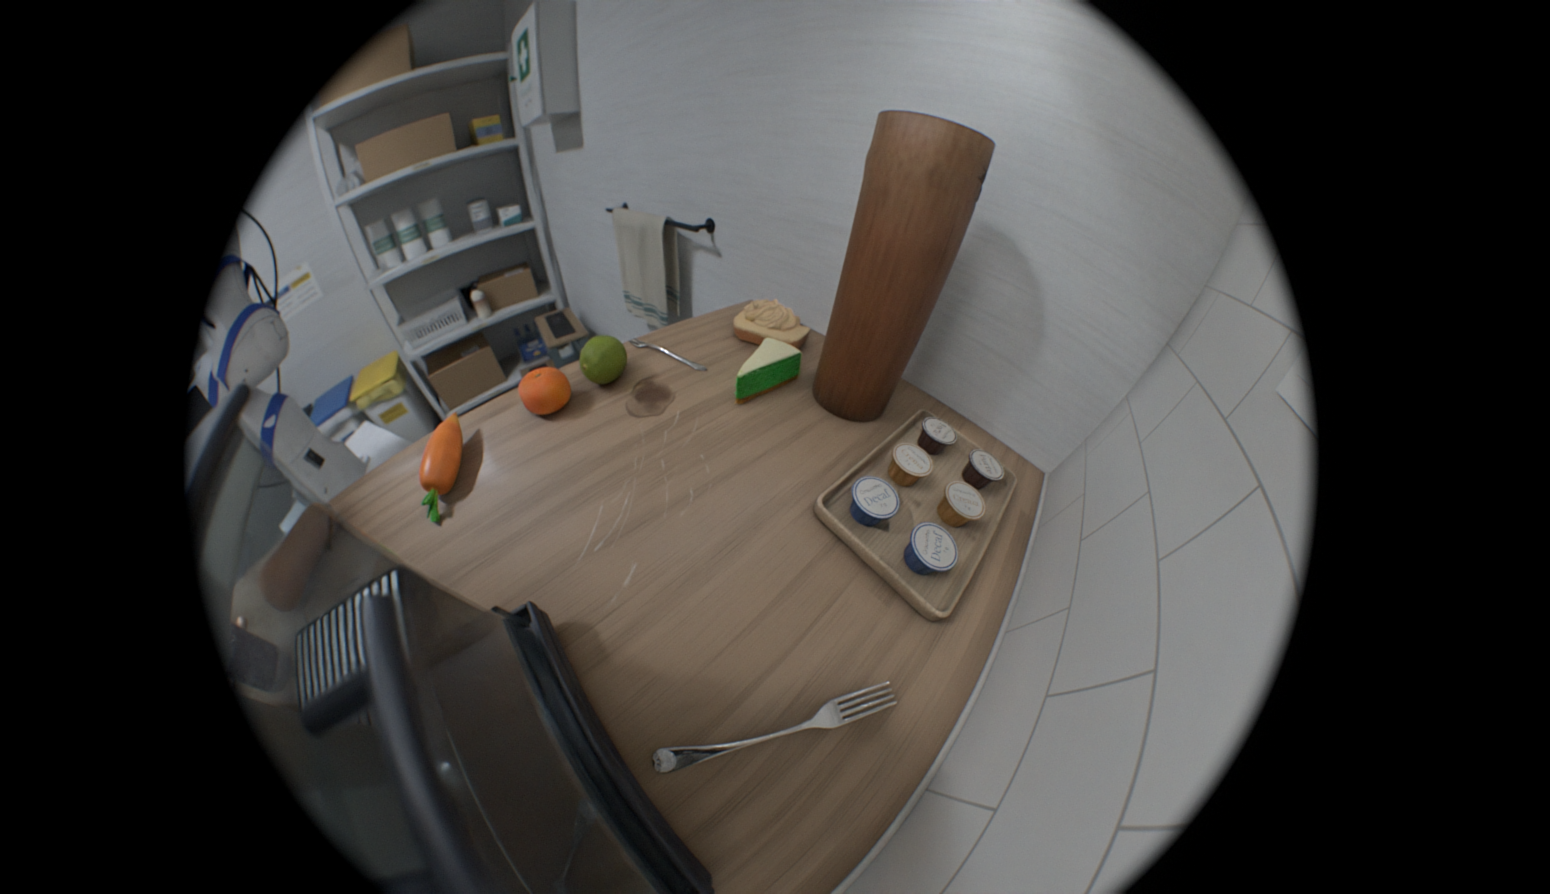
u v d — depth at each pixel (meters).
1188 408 0.126
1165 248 0.142
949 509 0.277
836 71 0.262
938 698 0.192
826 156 0.351
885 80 0.238
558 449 0.319
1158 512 0.125
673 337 0.486
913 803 0.143
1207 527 0.079
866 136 0.300
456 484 0.277
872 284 0.262
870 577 0.255
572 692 0.154
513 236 1.385
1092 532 0.190
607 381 0.378
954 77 0.190
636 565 0.247
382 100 0.416
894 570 0.256
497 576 0.225
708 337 0.492
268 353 0.175
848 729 0.180
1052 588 0.200
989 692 0.181
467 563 0.227
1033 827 0.067
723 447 0.339
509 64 0.616
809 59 0.268
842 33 0.219
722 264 0.617
